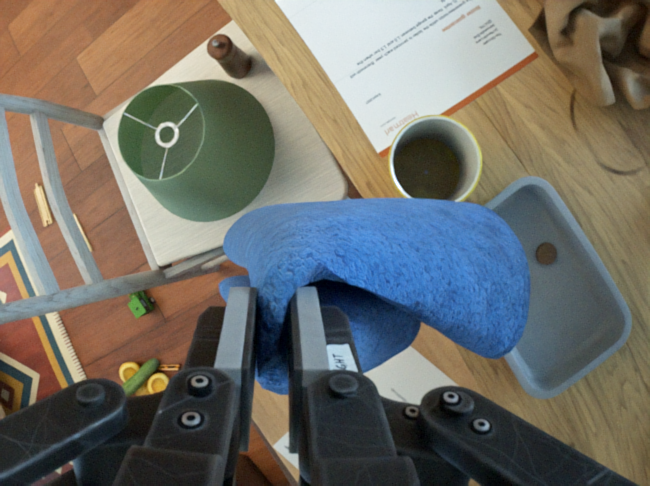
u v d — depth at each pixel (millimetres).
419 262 125
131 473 51
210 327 103
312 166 782
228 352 86
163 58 1475
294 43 521
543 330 353
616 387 303
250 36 549
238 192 789
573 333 336
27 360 1590
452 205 178
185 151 903
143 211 931
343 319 98
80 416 69
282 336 105
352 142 477
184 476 50
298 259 110
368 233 129
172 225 897
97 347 1461
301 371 77
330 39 500
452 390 62
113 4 1603
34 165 1684
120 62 1554
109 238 1489
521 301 137
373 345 139
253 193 813
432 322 126
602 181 342
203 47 912
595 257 315
